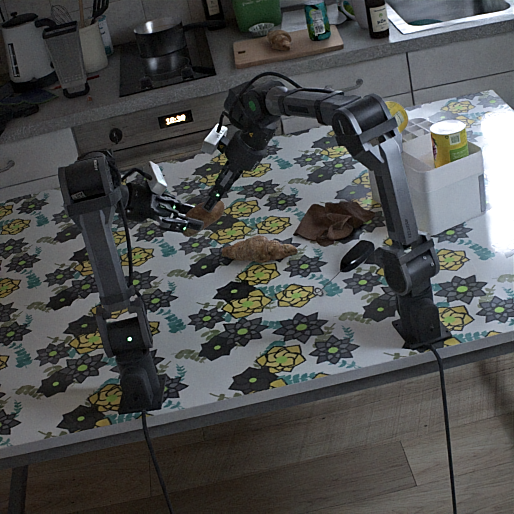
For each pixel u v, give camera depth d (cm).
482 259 199.4
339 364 178.8
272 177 251.4
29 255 240.6
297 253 216.0
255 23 317.7
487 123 255.3
